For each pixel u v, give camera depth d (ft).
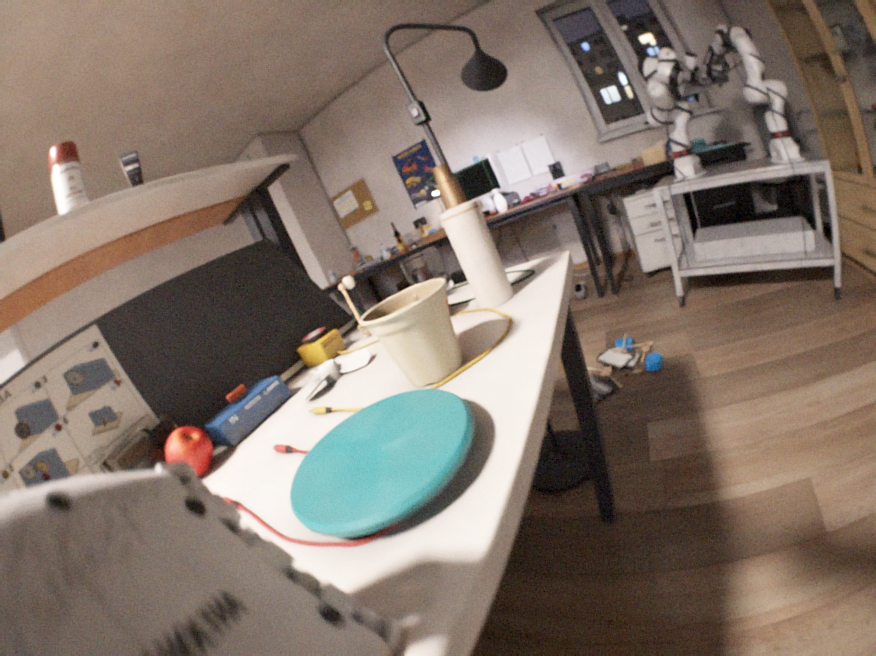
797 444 1.872
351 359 1.621
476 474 0.651
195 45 3.901
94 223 1.177
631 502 2.613
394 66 2.284
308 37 5.688
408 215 10.921
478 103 8.317
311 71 7.318
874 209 1.671
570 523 2.760
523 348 1.062
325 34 5.868
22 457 0.711
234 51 4.810
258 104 7.600
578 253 9.282
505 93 7.890
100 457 1.035
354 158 10.643
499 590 2.423
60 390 1.028
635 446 3.182
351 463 0.744
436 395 0.879
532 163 8.575
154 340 1.548
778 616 0.879
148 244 2.023
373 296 12.888
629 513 2.523
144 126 5.154
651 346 4.579
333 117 10.146
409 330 1.013
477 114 8.495
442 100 8.639
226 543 0.190
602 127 7.570
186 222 2.176
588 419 2.177
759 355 3.092
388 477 0.644
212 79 5.295
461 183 9.082
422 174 10.038
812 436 1.790
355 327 2.517
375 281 12.731
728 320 4.022
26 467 0.707
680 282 4.864
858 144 1.519
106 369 1.272
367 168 10.651
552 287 1.455
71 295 5.774
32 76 1.426
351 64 7.912
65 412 1.002
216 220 2.612
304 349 1.951
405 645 0.354
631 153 7.325
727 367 3.308
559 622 1.909
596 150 7.704
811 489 1.442
